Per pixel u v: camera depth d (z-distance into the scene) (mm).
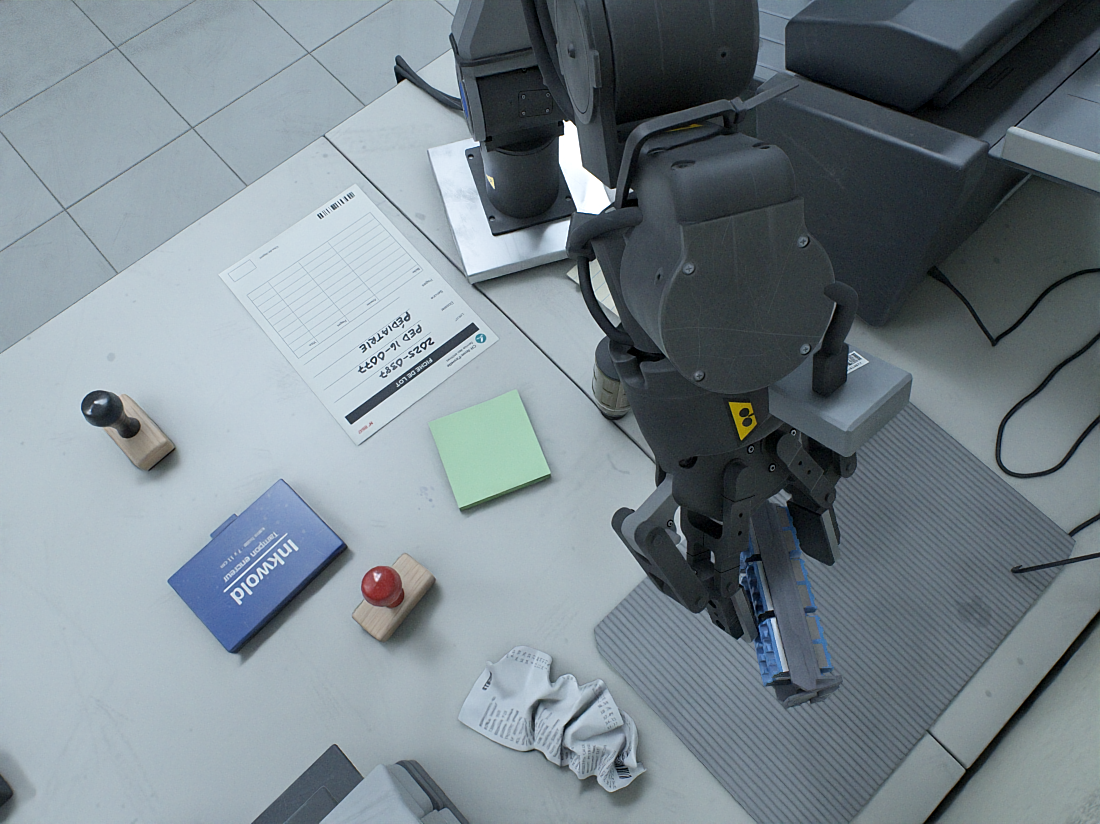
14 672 592
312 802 464
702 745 568
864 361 292
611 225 291
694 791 560
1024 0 512
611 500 637
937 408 664
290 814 504
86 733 576
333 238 728
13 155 1681
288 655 595
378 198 745
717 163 239
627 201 297
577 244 322
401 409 666
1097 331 689
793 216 243
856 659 588
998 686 584
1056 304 699
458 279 712
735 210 239
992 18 506
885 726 571
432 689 586
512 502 637
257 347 689
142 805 559
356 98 1734
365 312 700
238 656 595
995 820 504
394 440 657
